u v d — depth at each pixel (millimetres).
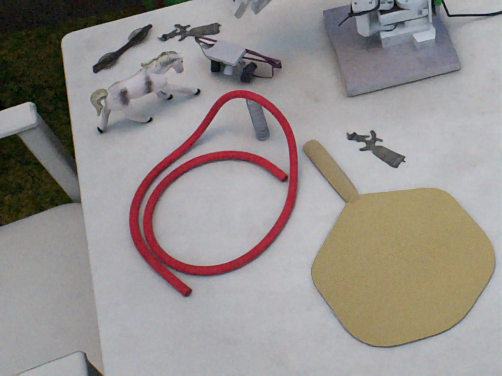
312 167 1238
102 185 1223
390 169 1234
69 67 1366
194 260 1146
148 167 1242
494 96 1316
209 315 1096
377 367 1050
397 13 1322
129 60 1373
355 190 1204
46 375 1095
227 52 1306
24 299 1406
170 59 1260
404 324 1080
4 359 1342
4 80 2297
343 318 1086
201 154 1255
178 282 1113
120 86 1234
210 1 1456
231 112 1304
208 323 1089
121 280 1129
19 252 1462
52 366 1103
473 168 1233
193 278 1129
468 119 1289
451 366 1049
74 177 1485
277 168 1224
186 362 1057
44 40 2387
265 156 1251
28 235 1482
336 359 1057
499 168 1232
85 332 1369
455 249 1145
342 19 1399
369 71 1327
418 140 1266
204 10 1442
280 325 1086
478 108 1302
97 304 1108
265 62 1315
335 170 1223
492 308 1097
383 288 1111
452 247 1147
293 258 1146
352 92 1311
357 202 1192
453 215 1178
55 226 1493
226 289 1118
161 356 1062
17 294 1412
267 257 1147
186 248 1157
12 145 2160
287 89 1331
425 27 1355
